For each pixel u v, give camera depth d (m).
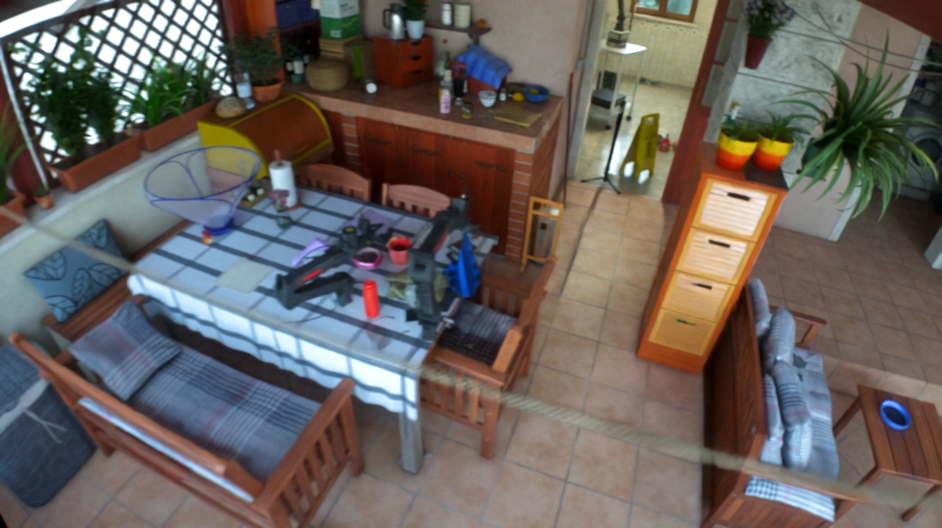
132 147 2.547
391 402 1.898
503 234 3.472
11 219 1.978
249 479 1.401
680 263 2.446
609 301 3.291
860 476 2.560
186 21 2.866
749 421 2.086
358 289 2.083
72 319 2.223
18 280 2.040
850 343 3.072
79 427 2.004
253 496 1.439
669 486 2.231
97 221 2.412
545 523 2.066
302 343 1.902
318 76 3.531
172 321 2.290
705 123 3.963
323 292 1.867
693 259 2.410
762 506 2.076
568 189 4.541
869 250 4.034
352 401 2.519
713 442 2.591
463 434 2.407
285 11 3.309
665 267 2.672
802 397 2.017
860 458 2.659
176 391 1.922
